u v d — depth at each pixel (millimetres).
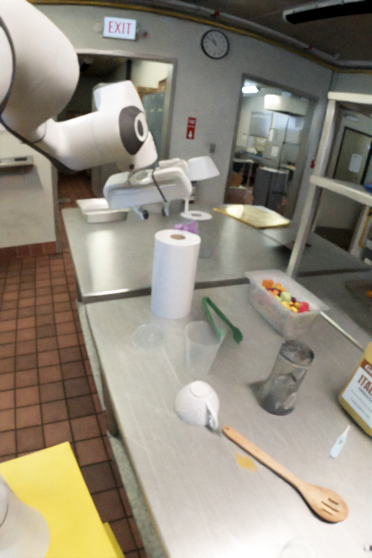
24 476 551
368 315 1042
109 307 919
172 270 804
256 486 499
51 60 221
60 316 2365
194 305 971
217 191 3643
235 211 1963
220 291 1062
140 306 938
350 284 1224
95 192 4976
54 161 472
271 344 843
